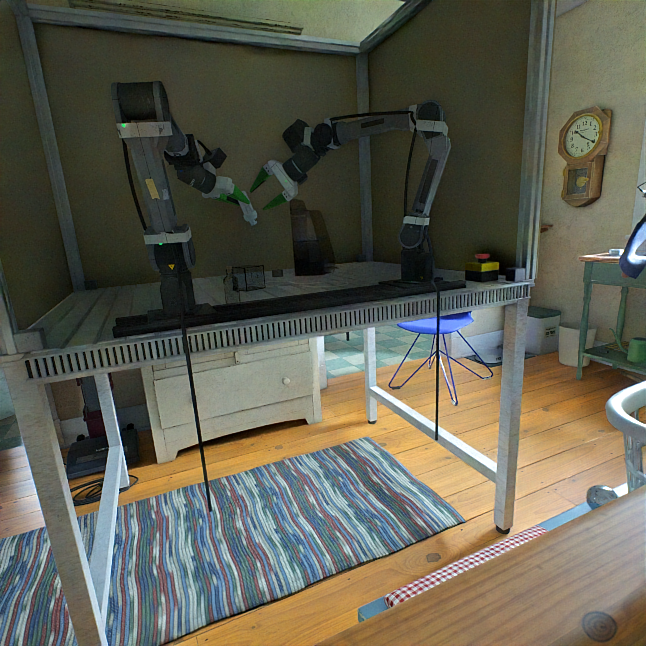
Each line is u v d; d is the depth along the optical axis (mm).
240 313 887
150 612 1198
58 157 1466
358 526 1487
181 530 1522
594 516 219
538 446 1932
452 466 1818
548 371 2832
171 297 830
